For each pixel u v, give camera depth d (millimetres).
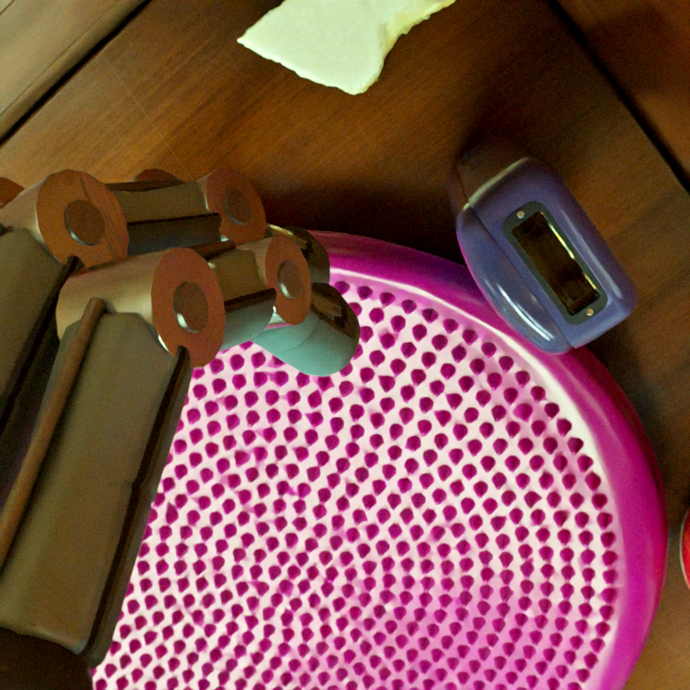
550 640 412
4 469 104
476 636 422
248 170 403
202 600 433
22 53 334
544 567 401
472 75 383
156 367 101
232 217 153
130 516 92
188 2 383
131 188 145
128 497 93
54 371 102
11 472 105
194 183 151
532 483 391
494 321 369
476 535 405
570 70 379
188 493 410
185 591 431
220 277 119
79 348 99
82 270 111
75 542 87
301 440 404
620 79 364
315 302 143
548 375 374
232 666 437
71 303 107
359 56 354
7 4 280
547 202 239
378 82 387
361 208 404
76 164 408
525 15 373
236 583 430
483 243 243
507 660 425
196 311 108
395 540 414
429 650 433
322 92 390
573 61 377
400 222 404
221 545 420
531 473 390
